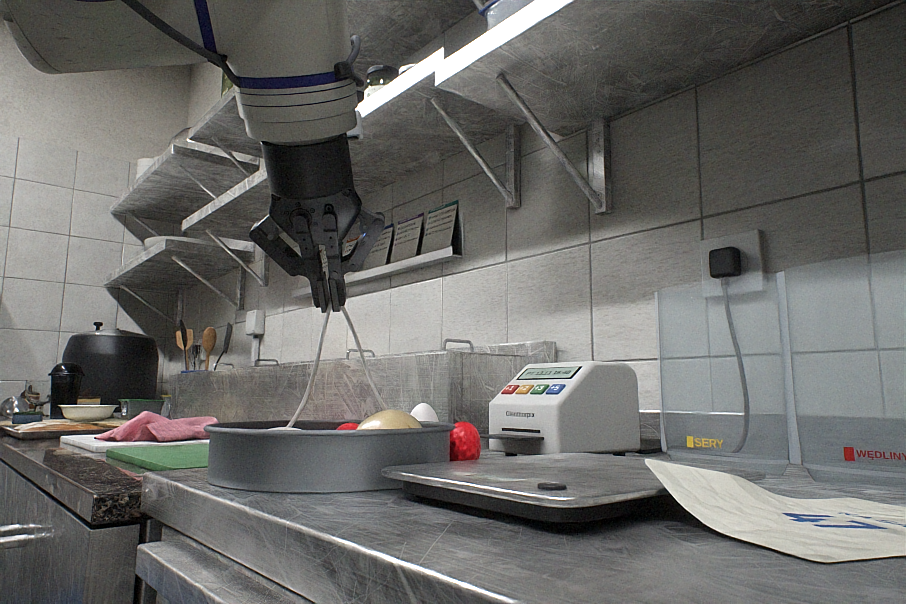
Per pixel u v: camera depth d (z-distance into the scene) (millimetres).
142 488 657
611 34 829
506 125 1247
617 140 1060
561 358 1106
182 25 454
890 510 458
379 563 319
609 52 872
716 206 912
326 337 1776
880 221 753
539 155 1198
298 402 1319
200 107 2933
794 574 291
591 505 366
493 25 1241
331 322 1762
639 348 986
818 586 273
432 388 974
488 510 417
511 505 400
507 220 1248
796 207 827
